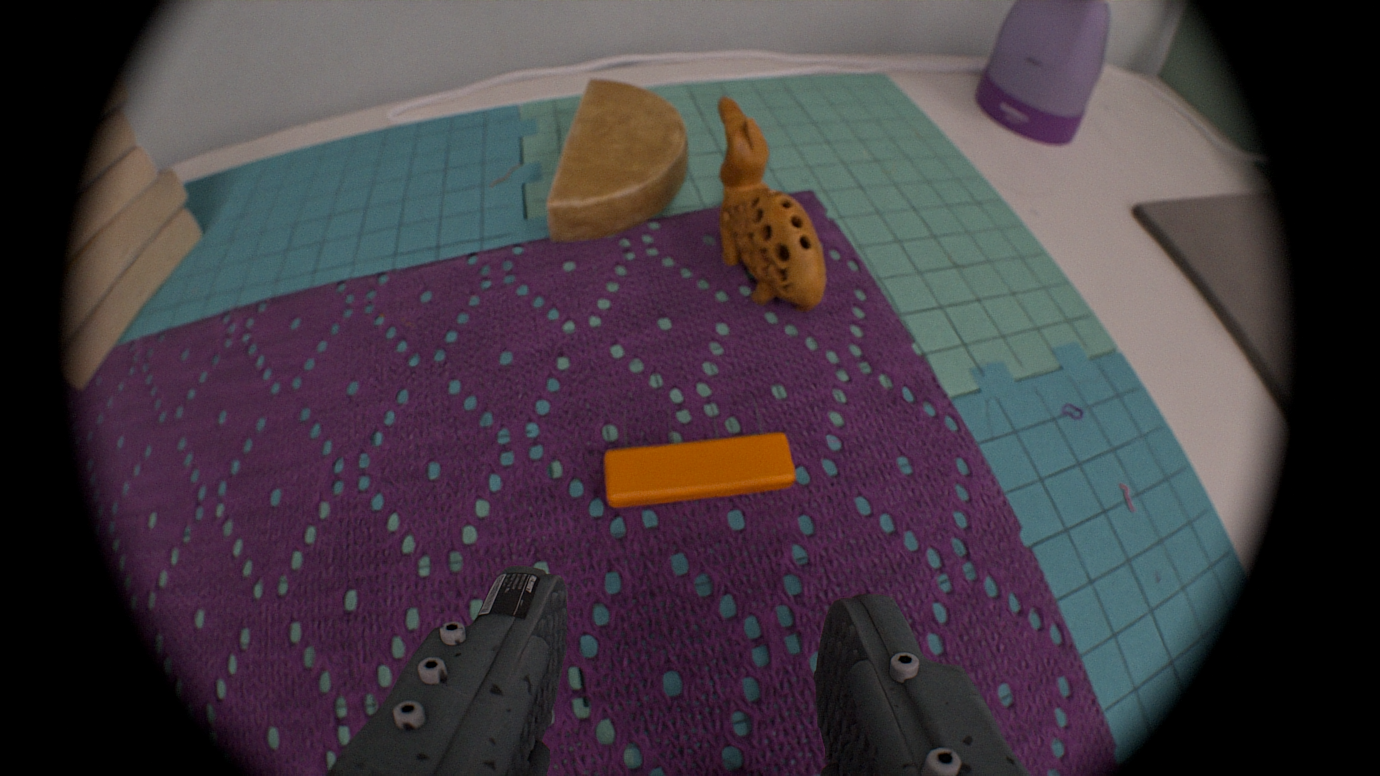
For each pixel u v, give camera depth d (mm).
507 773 62
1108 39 564
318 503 208
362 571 192
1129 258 346
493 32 447
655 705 169
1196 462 244
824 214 323
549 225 292
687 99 408
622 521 213
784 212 247
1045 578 195
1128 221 373
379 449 225
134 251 261
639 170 301
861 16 507
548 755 78
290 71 414
